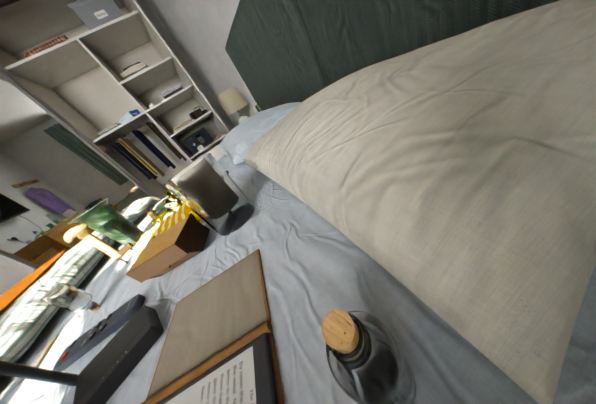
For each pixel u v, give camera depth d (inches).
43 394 11.85
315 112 11.10
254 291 9.41
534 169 3.91
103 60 76.03
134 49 81.20
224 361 7.16
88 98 78.74
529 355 2.83
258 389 5.92
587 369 3.78
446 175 4.49
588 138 3.93
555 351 2.78
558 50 5.63
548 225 3.36
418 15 15.32
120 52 77.76
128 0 64.91
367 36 19.35
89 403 8.54
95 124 81.90
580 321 4.23
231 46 43.73
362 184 5.96
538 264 3.15
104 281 22.05
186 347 8.87
